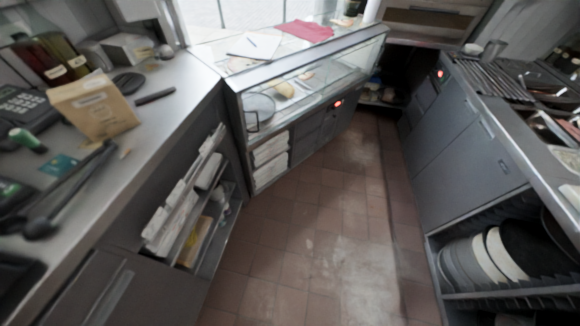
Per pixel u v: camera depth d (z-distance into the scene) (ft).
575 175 2.404
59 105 1.315
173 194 1.835
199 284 3.111
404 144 6.047
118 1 2.092
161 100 2.034
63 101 1.319
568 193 2.158
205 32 13.074
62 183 1.307
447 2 4.547
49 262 1.047
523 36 4.488
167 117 1.861
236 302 3.786
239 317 3.639
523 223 2.996
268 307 3.756
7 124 1.475
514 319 2.800
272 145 4.087
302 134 4.534
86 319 1.339
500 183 2.905
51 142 1.601
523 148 2.684
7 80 1.874
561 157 2.618
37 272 1.015
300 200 5.261
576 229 1.976
